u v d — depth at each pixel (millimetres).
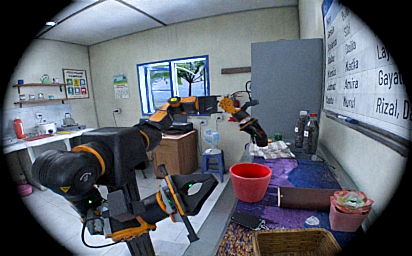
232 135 2432
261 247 270
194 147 2588
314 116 754
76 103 2902
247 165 512
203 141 2618
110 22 2083
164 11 1919
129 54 2689
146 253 557
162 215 275
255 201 446
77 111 2931
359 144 514
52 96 2388
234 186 458
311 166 655
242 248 297
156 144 617
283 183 539
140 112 2898
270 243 268
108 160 382
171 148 2166
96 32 2369
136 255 544
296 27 1823
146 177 2458
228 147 2500
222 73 2242
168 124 668
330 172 591
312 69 990
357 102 512
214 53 2230
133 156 457
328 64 818
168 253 748
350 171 560
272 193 486
